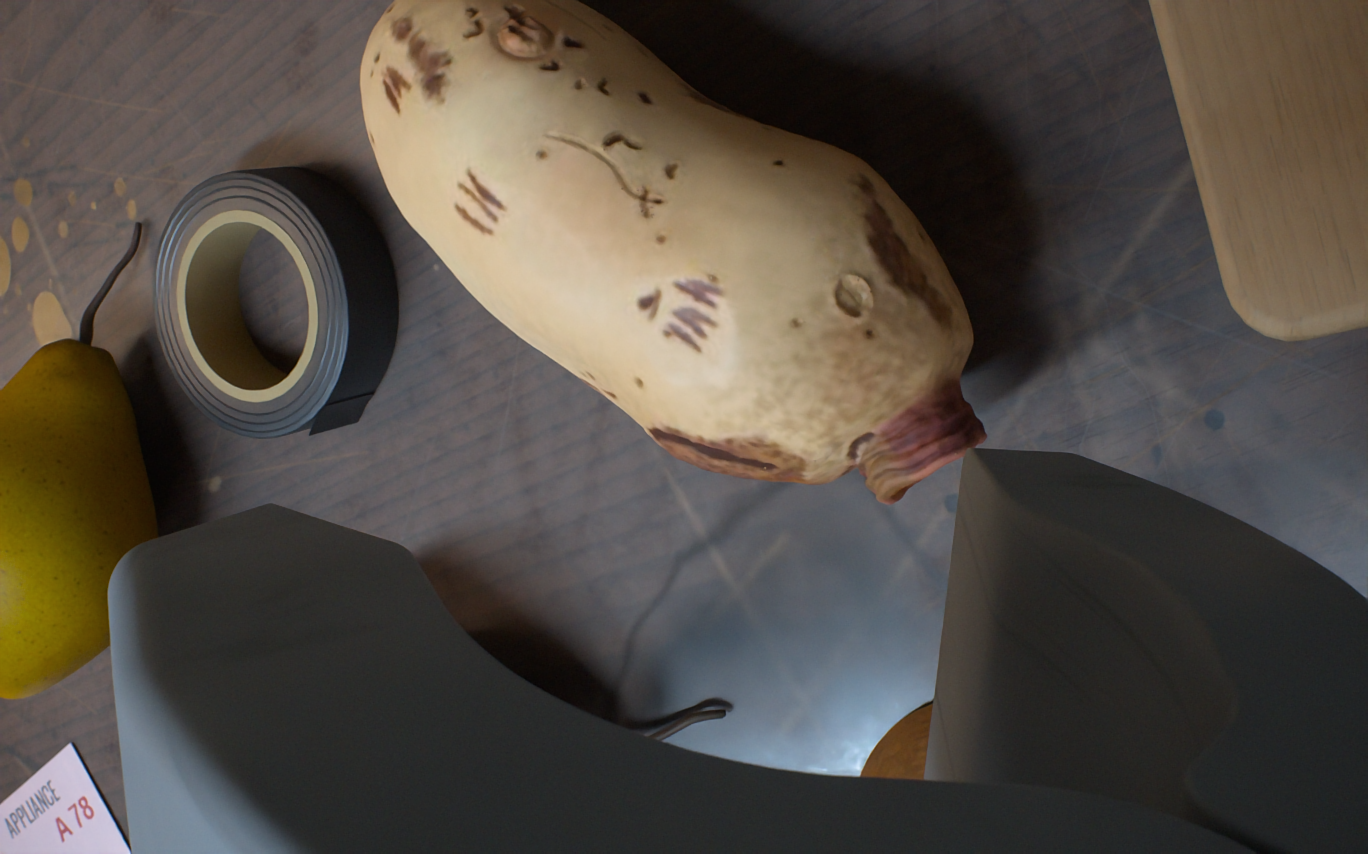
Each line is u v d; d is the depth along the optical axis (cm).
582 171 31.0
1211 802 11.7
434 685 12.8
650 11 36.5
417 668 13.0
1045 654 16.6
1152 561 15.2
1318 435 31.4
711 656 38.4
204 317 42.5
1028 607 16.8
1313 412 31.4
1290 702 12.9
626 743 12.1
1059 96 32.7
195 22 42.7
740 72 35.8
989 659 17.6
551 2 33.4
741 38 35.6
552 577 40.3
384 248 40.8
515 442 40.1
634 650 39.5
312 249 39.7
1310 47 26.6
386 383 41.6
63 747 49.8
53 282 46.7
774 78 35.4
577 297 31.2
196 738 12.2
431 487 41.5
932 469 30.7
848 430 30.7
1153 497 17.3
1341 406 31.1
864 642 36.7
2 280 47.5
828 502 36.5
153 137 44.0
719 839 11.2
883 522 36.0
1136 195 32.3
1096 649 15.9
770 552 37.4
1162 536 15.9
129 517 42.9
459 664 13.1
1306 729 12.6
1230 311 31.8
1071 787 16.5
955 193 34.0
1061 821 11.5
